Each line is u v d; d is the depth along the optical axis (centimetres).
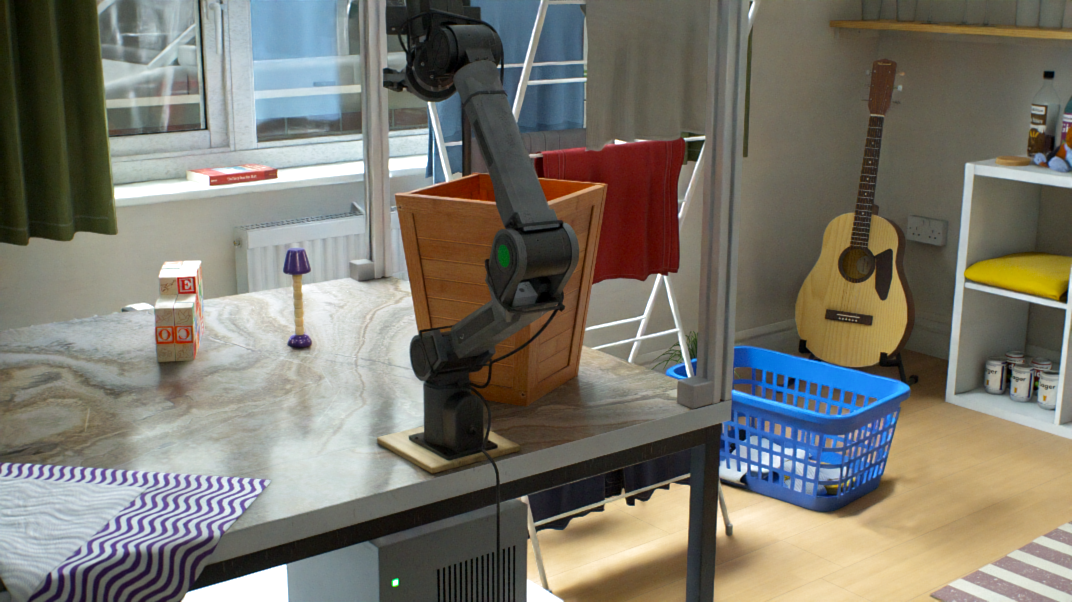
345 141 359.8
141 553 145.6
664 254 307.1
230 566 153.8
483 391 197.8
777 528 327.7
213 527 152.5
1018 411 405.7
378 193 269.4
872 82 425.6
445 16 163.2
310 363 215.5
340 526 160.8
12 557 141.8
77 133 287.2
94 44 279.8
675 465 323.2
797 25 444.1
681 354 438.9
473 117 156.2
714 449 200.6
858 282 427.0
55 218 282.6
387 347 224.7
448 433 173.7
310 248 333.6
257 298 256.7
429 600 197.3
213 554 151.0
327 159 357.1
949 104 453.6
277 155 347.5
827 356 431.9
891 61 422.6
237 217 329.6
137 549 146.1
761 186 449.0
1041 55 424.2
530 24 317.6
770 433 339.6
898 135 472.0
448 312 196.6
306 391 201.5
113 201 289.1
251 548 153.9
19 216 277.1
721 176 188.5
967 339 419.2
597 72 265.6
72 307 307.8
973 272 406.0
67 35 281.7
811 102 456.4
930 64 457.1
